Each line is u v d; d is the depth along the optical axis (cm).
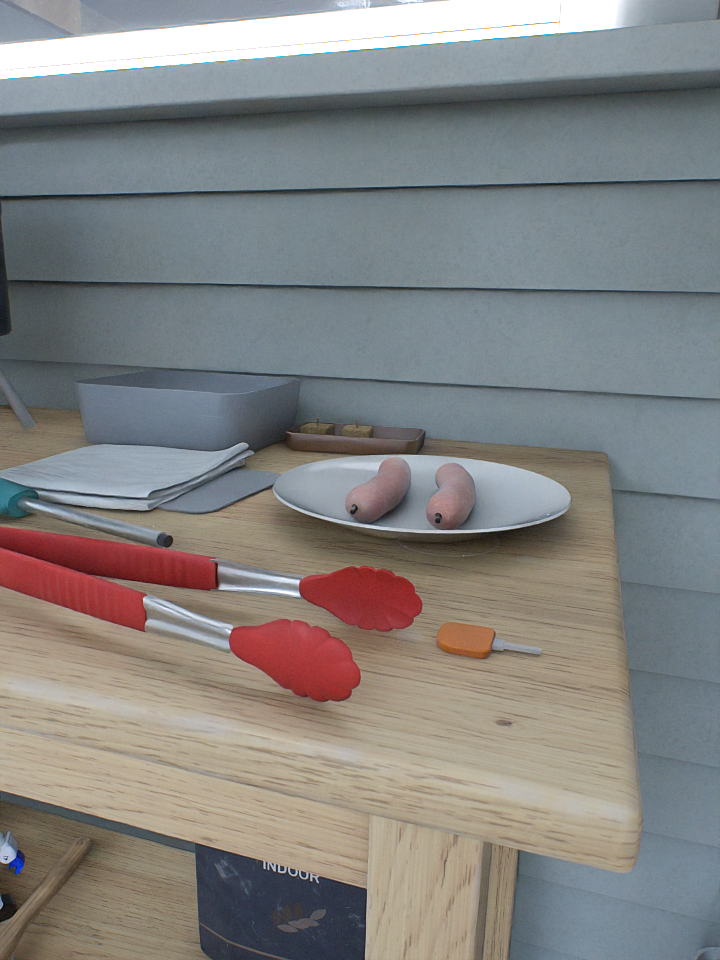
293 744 23.9
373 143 75.6
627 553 77.4
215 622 27.6
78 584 31.0
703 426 72.6
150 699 26.0
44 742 35.3
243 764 24.5
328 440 67.7
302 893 68.1
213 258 83.9
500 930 78.0
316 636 25.2
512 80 65.9
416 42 75.6
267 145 79.1
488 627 31.5
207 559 33.6
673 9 62.8
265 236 81.6
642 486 75.1
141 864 88.4
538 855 89.3
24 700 27.0
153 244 86.0
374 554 41.4
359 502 44.1
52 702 26.6
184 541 42.8
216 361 86.7
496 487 53.0
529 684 27.6
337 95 71.3
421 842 29.0
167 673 27.8
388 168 75.5
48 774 35.8
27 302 93.7
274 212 81.0
